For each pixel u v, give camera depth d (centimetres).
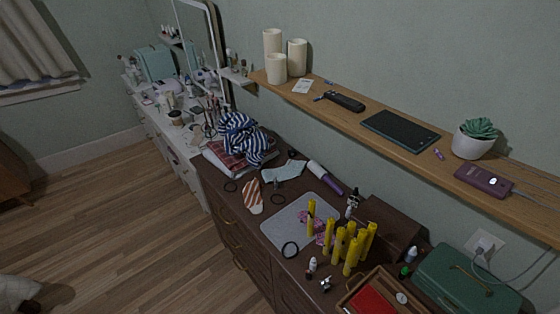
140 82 231.3
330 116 82.8
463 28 63.0
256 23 123.4
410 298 81.1
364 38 83.8
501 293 76.1
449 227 90.6
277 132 153.5
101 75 239.5
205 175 125.9
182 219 210.4
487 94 65.1
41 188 238.3
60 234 201.7
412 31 71.8
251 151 121.1
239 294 166.2
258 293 166.5
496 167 64.4
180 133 171.8
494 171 63.3
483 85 64.9
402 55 76.8
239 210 109.8
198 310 159.4
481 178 59.2
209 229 203.0
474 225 83.2
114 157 270.1
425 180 89.6
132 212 216.2
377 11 76.8
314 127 124.3
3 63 194.2
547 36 53.8
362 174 112.9
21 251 192.2
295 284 87.9
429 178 63.8
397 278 87.6
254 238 111.3
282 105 137.0
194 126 173.9
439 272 80.5
